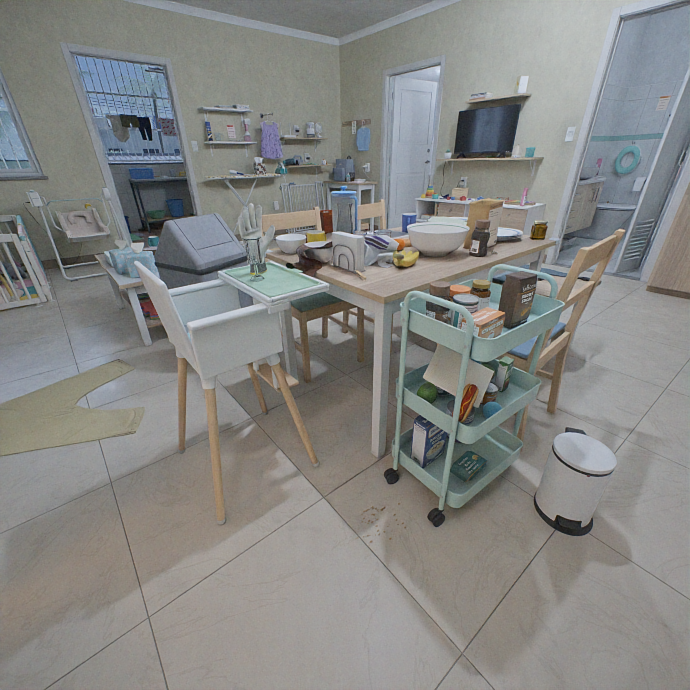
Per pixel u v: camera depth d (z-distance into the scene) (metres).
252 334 1.114
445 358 1.224
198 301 1.288
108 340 2.520
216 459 1.170
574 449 1.149
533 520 1.239
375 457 1.502
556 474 1.169
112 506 1.319
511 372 1.262
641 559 1.123
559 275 2.172
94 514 1.292
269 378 1.408
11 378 2.105
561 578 1.074
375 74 5.027
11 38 3.436
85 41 3.732
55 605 1.038
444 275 1.282
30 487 1.406
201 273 1.820
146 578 1.093
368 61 5.052
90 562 1.142
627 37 4.367
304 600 1.029
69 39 3.660
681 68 4.472
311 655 0.919
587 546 1.158
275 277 1.291
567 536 1.188
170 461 1.506
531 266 1.821
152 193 6.250
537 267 1.800
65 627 0.990
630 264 3.716
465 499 1.183
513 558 1.126
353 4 4.108
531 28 3.504
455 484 1.269
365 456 1.508
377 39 4.837
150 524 1.251
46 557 1.161
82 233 3.973
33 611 1.027
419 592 1.043
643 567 1.102
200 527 1.236
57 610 1.026
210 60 4.439
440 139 4.565
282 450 1.548
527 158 3.645
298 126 5.409
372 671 0.890
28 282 3.696
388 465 1.463
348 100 5.551
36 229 3.993
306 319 1.832
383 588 1.053
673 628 0.967
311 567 1.109
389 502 1.308
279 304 1.098
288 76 5.071
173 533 1.219
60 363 2.248
